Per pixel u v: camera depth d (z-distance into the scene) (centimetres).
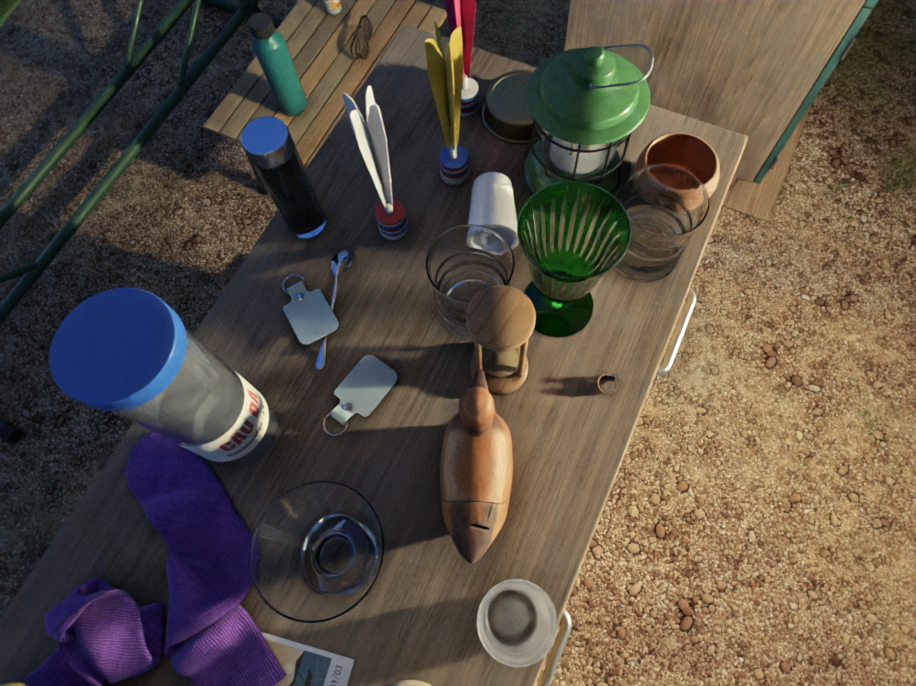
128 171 201.0
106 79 215.8
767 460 159.4
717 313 174.9
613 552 152.7
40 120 210.2
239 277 69.9
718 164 66.4
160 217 194.1
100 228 193.4
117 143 205.4
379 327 66.9
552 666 62.3
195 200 195.9
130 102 211.6
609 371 64.1
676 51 155.4
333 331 65.9
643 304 66.7
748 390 166.4
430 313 67.3
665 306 66.5
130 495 61.3
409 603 56.7
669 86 165.2
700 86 161.1
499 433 55.9
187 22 224.3
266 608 57.0
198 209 194.6
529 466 60.8
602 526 155.1
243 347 66.7
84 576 58.7
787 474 158.0
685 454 160.8
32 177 189.9
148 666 54.2
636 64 163.8
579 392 63.4
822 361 168.5
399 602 56.8
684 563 151.2
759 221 185.2
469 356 65.3
